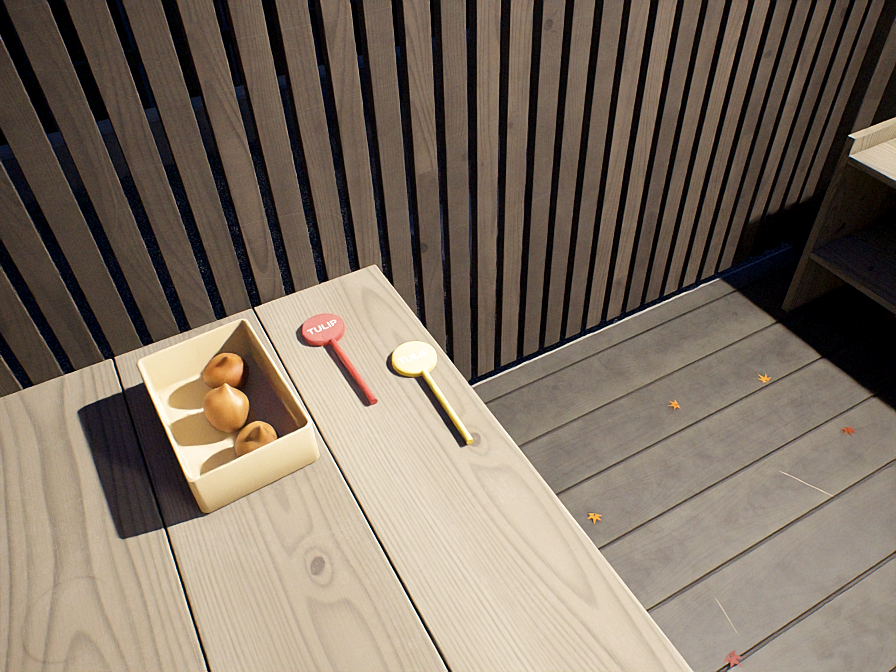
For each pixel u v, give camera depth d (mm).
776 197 1860
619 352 1813
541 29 1200
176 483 584
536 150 1357
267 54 1005
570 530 543
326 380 659
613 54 1306
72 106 924
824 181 1923
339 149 1164
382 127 1164
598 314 1789
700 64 1432
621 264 1707
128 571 530
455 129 1238
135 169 1012
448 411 621
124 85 939
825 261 1732
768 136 1685
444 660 479
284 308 732
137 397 652
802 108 1683
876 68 1692
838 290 1954
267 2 3096
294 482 581
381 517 556
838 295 1940
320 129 1113
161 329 1193
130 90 946
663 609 1339
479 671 472
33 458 606
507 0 1146
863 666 1257
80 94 920
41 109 2922
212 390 607
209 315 1223
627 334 1858
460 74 1177
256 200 1134
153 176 1031
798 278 1822
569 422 1664
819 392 1701
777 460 1568
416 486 575
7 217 968
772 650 1281
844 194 1670
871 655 1269
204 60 969
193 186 1069
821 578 1373
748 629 1308
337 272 1301
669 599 1359
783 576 1378
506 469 584
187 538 548
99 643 493
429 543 539
